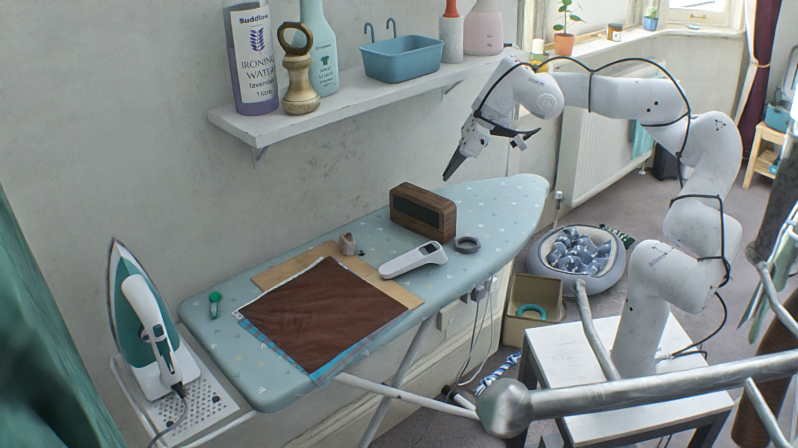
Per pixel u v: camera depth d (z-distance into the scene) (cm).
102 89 86.1
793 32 297.6
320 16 97.2
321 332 100.4
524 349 129.9
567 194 272.9
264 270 118.1
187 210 106.8
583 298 21.1
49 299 43.1
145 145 95.6
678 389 17.3
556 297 231.0
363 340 98.9
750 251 258.4
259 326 102.6
